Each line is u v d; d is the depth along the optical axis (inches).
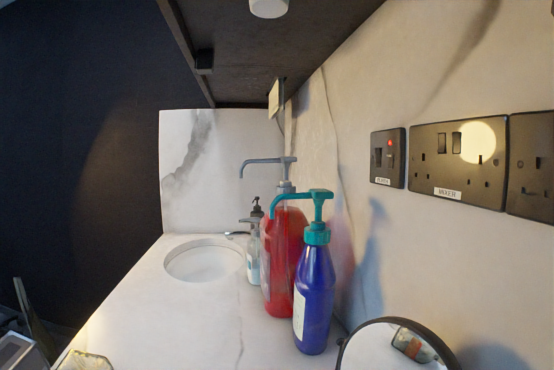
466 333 6.55
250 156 44.70
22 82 37.69
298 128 34.61
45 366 24.33
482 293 6.28
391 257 12.82
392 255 12.74
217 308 21.47
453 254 8.14
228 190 44.83
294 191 21.24
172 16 11.95
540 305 3.69
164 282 25.59
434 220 9.50
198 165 43.48
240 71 26.01
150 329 16.98
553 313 3.11
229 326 18.80
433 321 8.65
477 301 6.43
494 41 5.22
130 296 21.54
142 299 21.40
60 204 43.84
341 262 20.02
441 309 8.31
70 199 40.22
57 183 43.20
